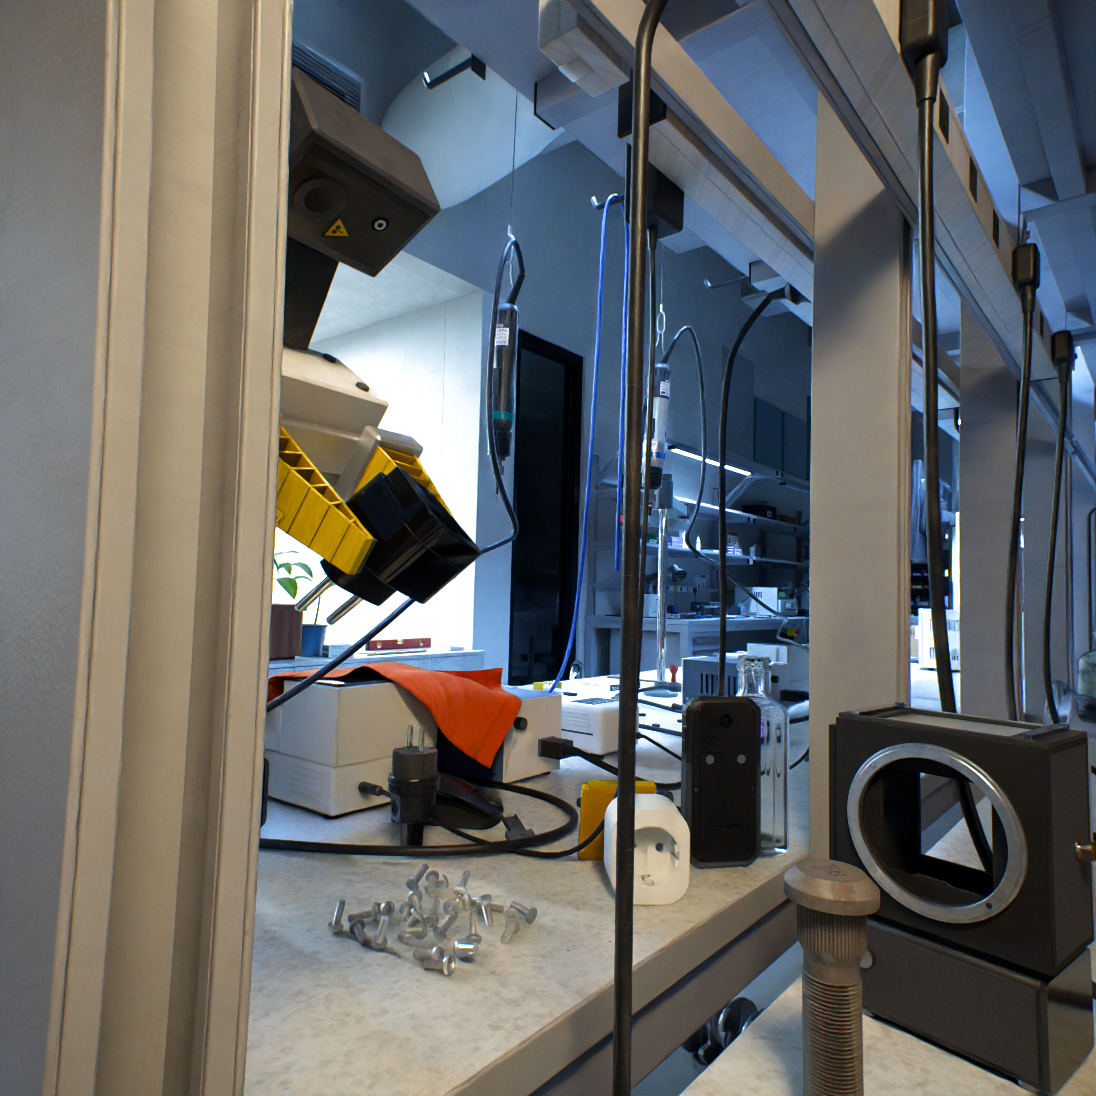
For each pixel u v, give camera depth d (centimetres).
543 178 469.7
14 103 19.2
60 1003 15.0
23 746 16.7
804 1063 30.6
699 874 57.8
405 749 62.1
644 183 33.5
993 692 106.6
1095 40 81.5
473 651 403.2
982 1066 35.5
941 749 36.5
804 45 43.9
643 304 33.3
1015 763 34.4
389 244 32.9
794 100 90.8
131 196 16.1
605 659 514.8
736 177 57.8
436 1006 38.7
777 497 746.3
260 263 18.3
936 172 55.4
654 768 92.7
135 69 16.2
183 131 20.3
